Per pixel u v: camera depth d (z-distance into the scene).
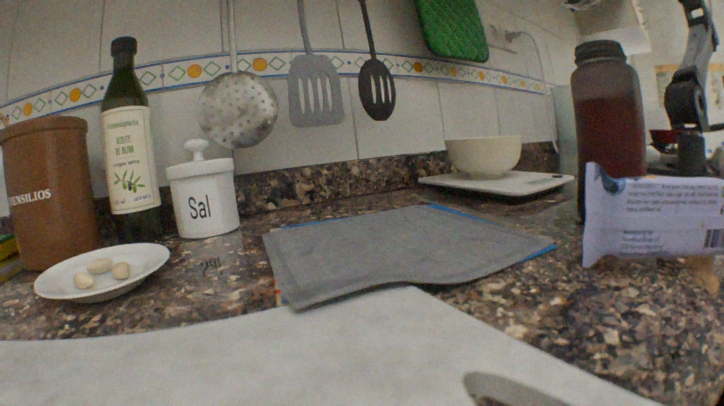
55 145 0.222
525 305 0.103
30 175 0.202
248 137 0.357
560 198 0.262
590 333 0.067
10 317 0.115
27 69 0.289
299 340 0.099
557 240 0.159
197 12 0.372
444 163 0.516
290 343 0.098
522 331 0.087
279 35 0.415
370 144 0.478
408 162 0.490
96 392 0.064
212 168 0.303
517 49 0.576
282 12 0.411
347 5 0.441
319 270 0.183
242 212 0.415
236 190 0.409
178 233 0.328
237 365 0.086
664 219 0.068
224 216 0.318
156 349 0.094
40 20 0.282
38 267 0.209
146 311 0.146
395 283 0.135
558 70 0.679
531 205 0.260
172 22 0.362
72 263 0.195
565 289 0.102
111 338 0.098
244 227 0.343
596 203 0.104
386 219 0.288
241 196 0.412
